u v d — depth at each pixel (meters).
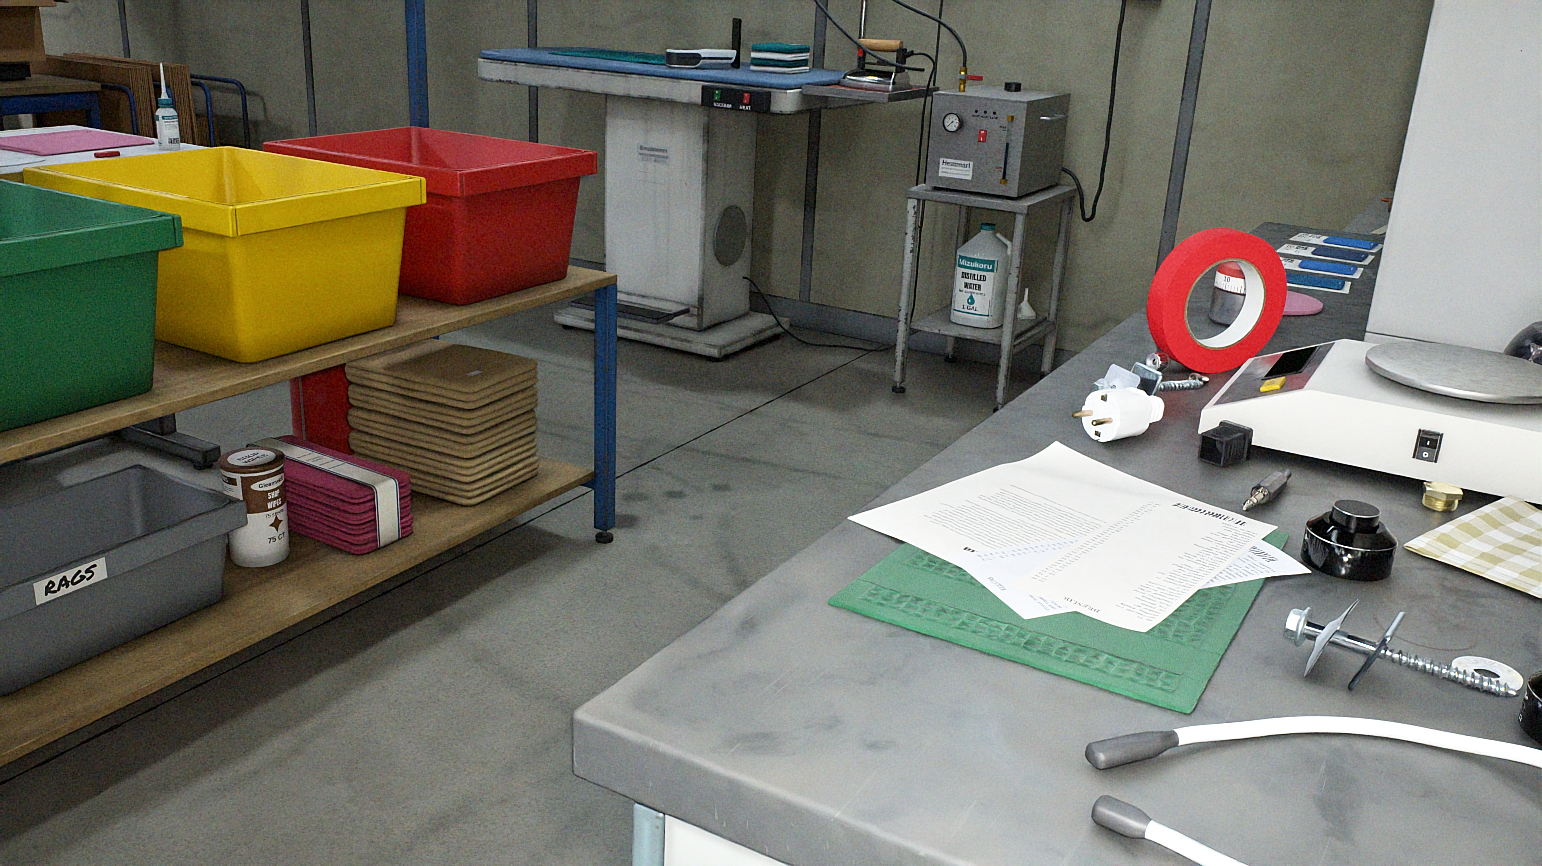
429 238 2.367
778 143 4.513
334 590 2.252
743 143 4.300
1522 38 1.068
